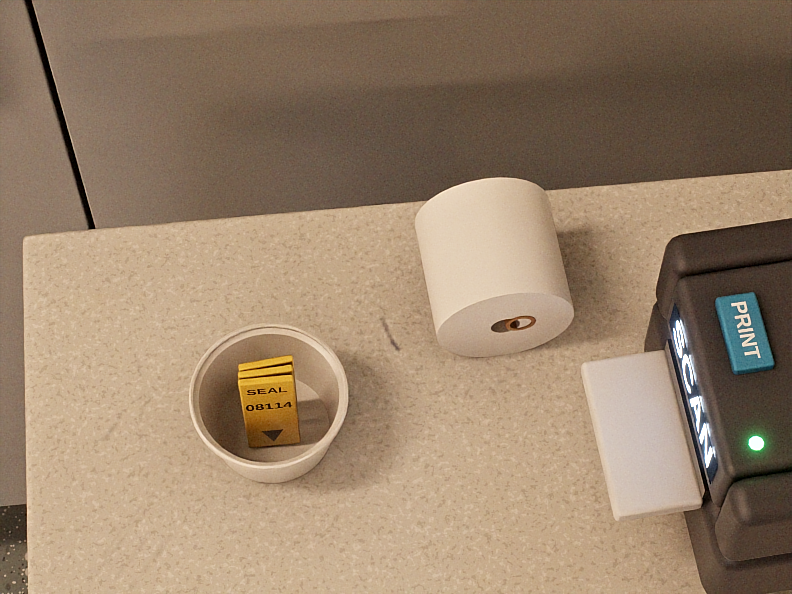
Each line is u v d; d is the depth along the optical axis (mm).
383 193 1154
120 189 1122
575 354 843
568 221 871
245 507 814
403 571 802
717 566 757
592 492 816
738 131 1130
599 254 864
